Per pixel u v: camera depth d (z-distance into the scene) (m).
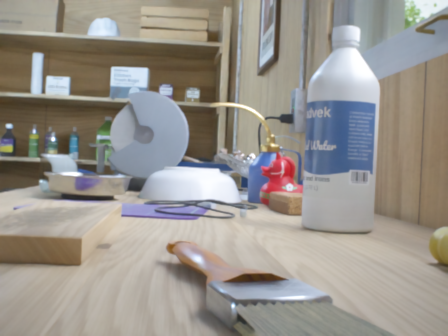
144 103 1.230
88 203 0.659
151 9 3.428
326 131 0.646
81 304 0.281
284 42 1.911
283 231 0.637
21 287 0.310
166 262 0.409
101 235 0.489
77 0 3.757
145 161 1.231
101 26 3.407
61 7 3.514
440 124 0.761
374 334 0.220
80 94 3.766
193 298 0.305
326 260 0.451
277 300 0.254
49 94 3.379
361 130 0.641
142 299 0.297
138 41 3.352
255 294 0.258
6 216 0.483
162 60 3.809
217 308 0.265
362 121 0.641
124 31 3.786
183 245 0.393
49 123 3.751
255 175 1.076
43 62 3.743
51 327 0.241
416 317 0.286
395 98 0.923
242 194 1.348
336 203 0.641
